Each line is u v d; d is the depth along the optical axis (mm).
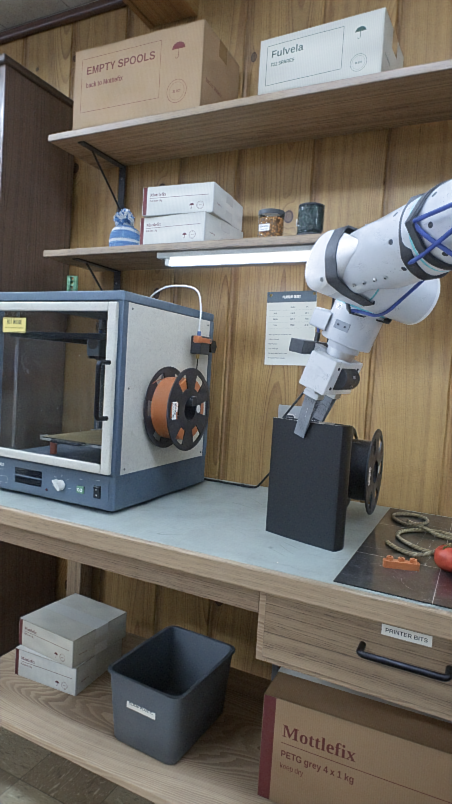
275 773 1073
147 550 994
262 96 1260
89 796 1325
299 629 897
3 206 1575
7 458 1288
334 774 1021
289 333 1507
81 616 1498
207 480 1580
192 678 1401
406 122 1315
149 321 1215
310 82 1223
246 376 1572
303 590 859
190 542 1011
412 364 1362
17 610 1755
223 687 1319
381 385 1398
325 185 1451
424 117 1285
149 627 1752
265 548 1004
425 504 1357
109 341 1122
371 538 1099
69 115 1780
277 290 1521
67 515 1138
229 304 1591
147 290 1720
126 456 1178
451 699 792
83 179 1827
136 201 1730
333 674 872
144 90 1415
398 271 712
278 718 1067
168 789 1092
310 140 1466
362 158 1405
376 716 1026
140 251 1429
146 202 1417
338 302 976
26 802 1295
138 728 1186
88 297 1162
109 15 1760
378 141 1385
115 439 1140
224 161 1585
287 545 1029
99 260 1586
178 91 1371
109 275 1787
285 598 907
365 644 845
